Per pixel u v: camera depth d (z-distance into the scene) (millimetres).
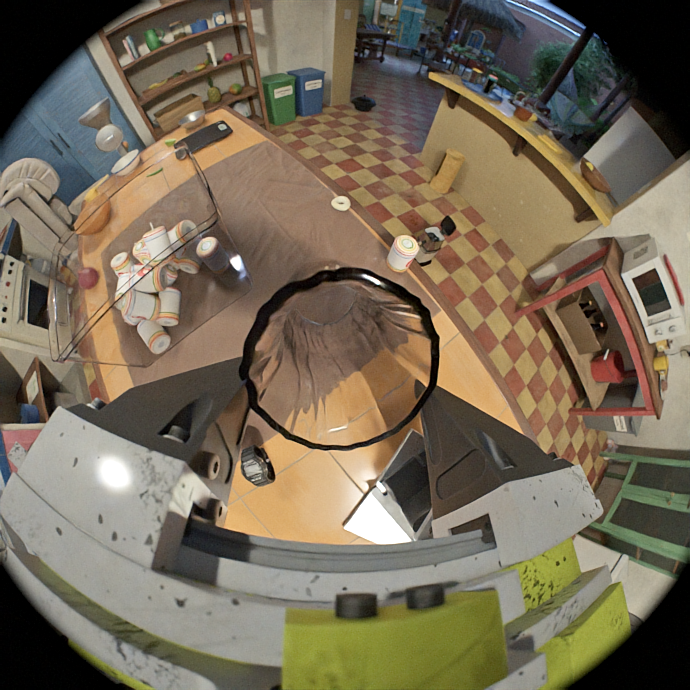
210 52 630
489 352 1375
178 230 330
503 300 1463
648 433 839
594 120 1699
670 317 396
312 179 490
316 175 495
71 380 1038
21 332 563
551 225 1109
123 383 369
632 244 618
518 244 1472
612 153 629
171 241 345
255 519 346
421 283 452
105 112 241
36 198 277
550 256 1267
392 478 360
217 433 51
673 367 559
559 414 1334
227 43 699
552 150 683
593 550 594
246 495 355
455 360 427
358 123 1781
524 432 409
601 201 653
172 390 53
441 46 1642
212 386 61
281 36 842
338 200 466
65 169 569
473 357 431
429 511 292
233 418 61
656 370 559
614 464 1229
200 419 50
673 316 377
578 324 1037
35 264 826
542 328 1453
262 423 382
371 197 1543
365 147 1682
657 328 502
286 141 1651
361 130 1750
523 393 1342
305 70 1275
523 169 1009
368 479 377
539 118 1232
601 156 739
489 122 930
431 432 85
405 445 382
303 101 1557
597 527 777
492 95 785
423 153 1598
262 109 1406
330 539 349
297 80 1310
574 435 1310
